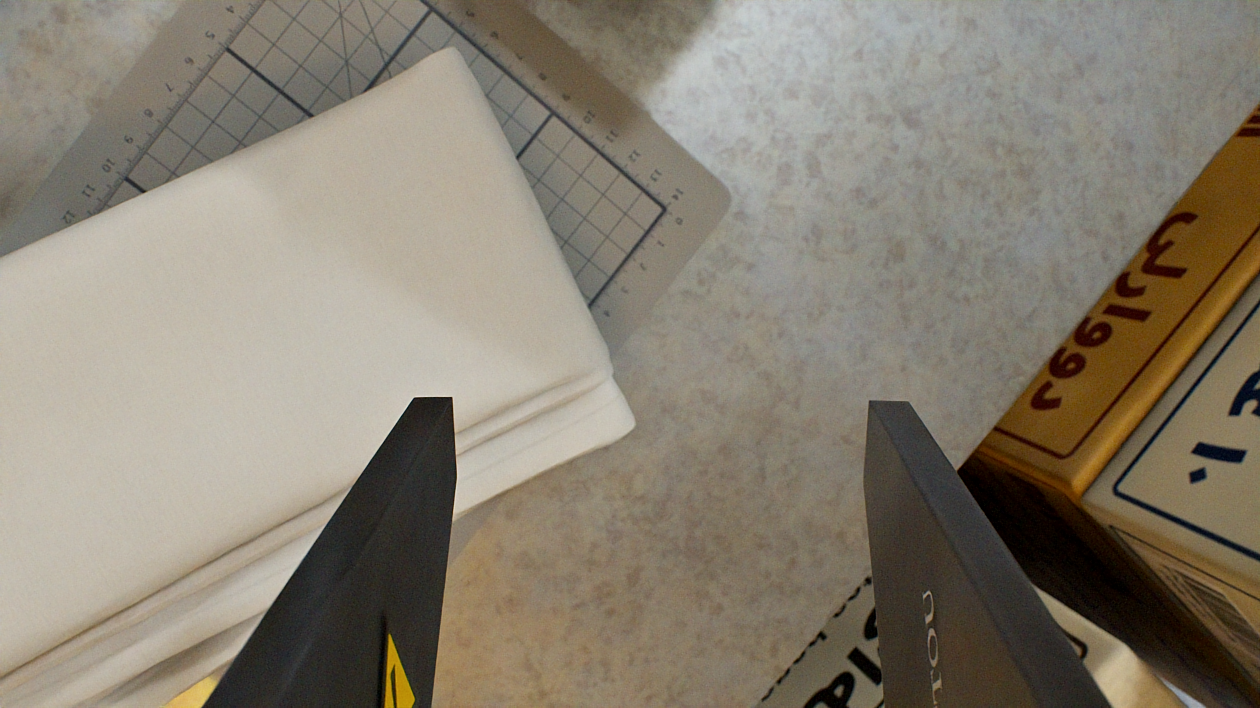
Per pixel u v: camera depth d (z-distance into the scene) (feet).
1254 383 1.292
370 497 0.295
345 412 0.922
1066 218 1.255
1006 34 1.192
